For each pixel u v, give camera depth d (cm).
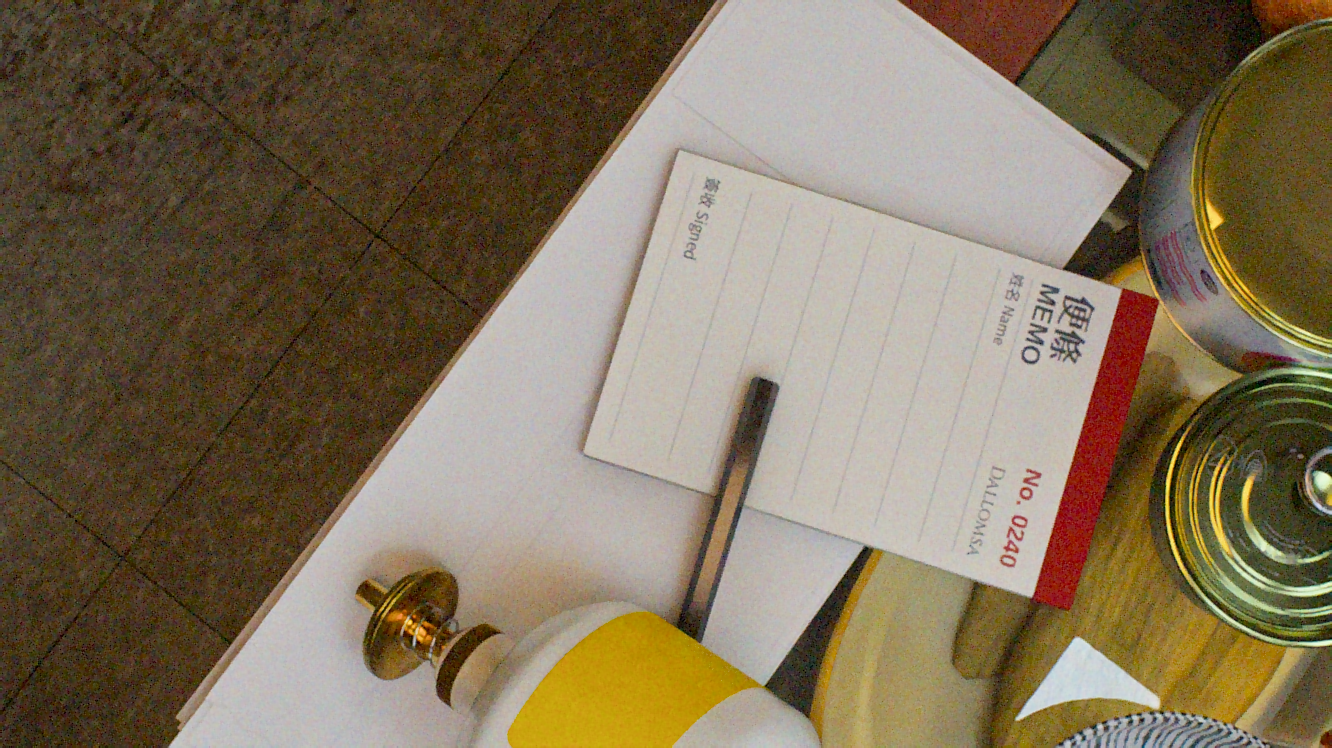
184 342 160.8
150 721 157.6
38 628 158.3
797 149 64.4
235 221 161.9
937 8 66.9
